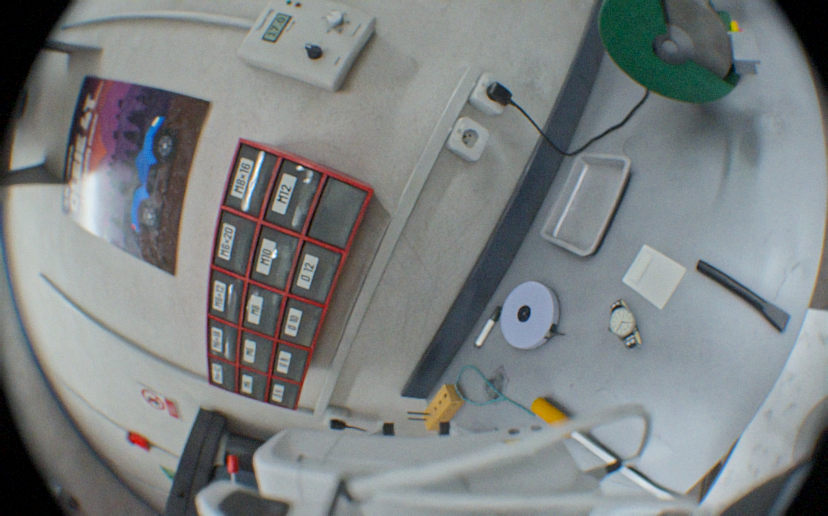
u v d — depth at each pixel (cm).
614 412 6.0
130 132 26.0
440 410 58.8
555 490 8.4
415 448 13.5
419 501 5.4
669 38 14.1
